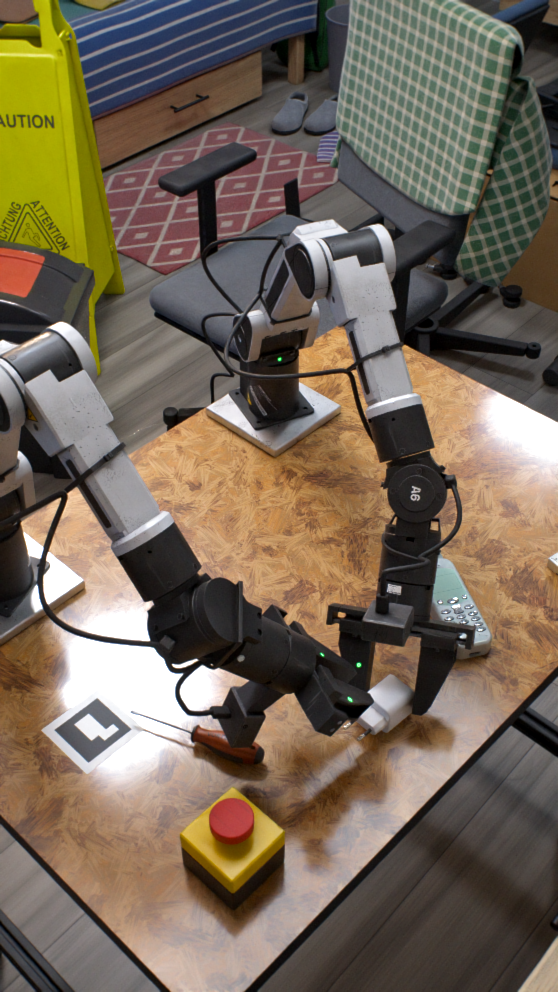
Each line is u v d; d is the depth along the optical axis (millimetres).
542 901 1802
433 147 2113
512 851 1868
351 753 1094
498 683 1157
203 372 2878
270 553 1299
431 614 1220
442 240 2086
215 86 3918
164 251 3321
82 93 2628
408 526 1074
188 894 984
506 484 1388
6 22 3423
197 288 2300
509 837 1887
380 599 1027
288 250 1139
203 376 2865
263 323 1333
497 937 1757
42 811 1046
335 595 1249
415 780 1071
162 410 2760
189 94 3838
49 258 2372
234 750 1070
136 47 3544
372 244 1105
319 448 1440
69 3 3575
